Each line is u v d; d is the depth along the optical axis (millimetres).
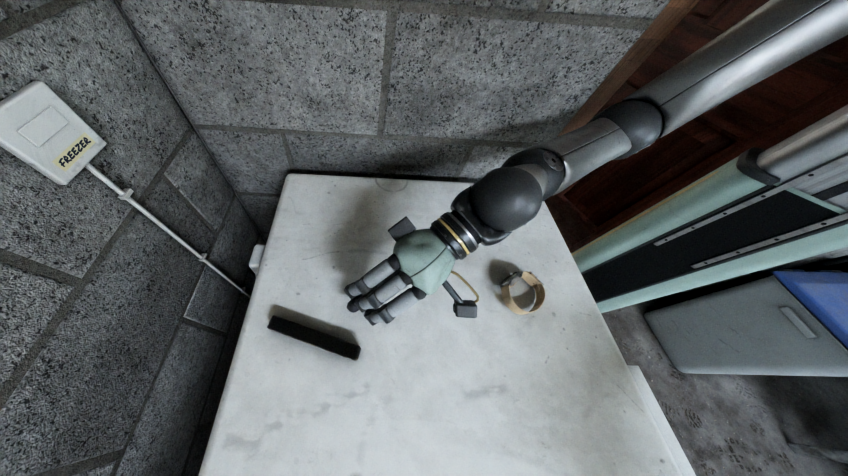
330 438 292
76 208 319
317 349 345
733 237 551
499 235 274
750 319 906
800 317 802
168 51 409
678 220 606
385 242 449
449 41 387
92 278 344
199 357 589
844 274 849
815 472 945
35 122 265
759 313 886
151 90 423
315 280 402
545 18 360
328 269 414
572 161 298
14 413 270
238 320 778
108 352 370
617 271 778
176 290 503
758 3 698
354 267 418
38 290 286
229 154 596
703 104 343
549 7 348
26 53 266
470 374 336
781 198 477
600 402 325
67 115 295
